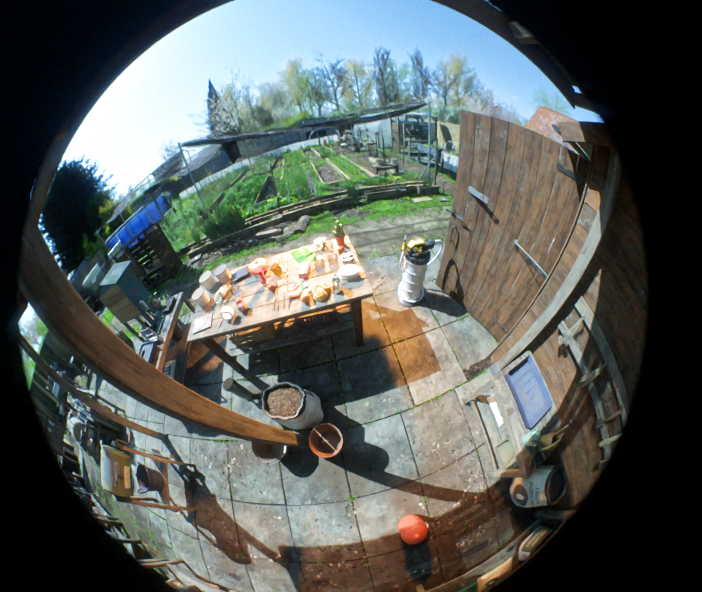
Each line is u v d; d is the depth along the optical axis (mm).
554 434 426
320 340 2057
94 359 145
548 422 567
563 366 609
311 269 1599
